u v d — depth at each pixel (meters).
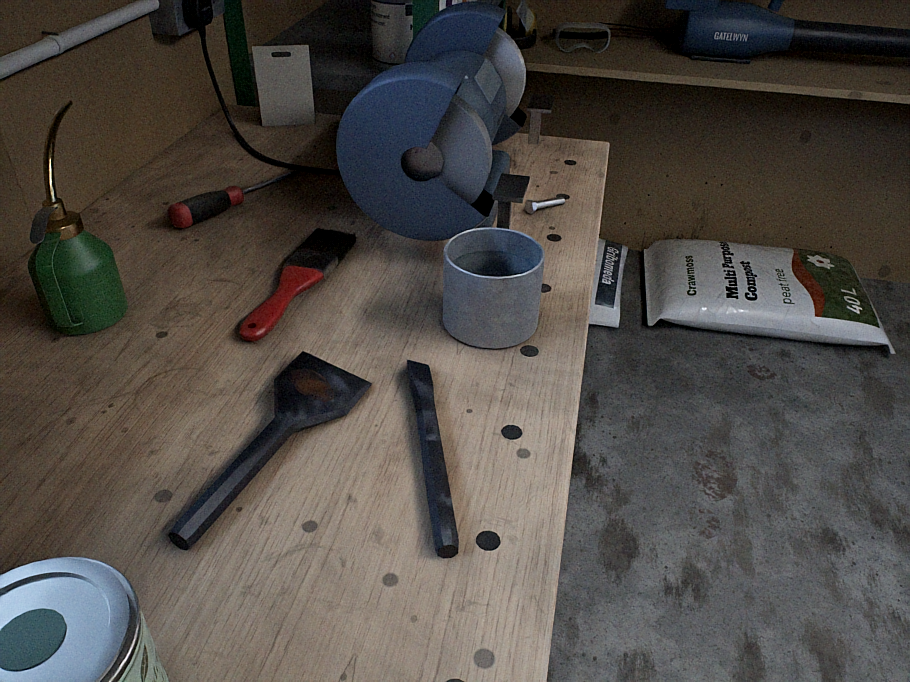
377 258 0.887
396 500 0.589
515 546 0.557
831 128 2.347
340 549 0.551
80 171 0.959
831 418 2.020
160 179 1.046
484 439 0.647
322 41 1.419
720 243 2.505
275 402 0.655
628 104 2.433
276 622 0.502
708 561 1.636
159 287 0.826
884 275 2.592
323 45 1.398
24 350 0.731
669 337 2.301
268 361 0.726
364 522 0.571
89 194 0.983
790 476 1.845
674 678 1.419
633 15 2.275
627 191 2.607
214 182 1.043
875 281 2.594
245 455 0.597
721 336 2.311
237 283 0.836
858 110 2.301
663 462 1.873
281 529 0.564
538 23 2.345
